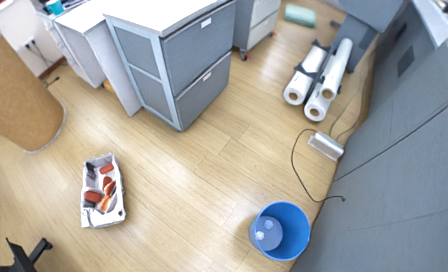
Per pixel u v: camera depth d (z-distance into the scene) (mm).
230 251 1070
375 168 780
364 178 837
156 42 721
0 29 1032
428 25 758
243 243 1094
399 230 441
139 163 1300
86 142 1355
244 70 1764
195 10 727
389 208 544
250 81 1698
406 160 574
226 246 1083
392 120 817
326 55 1734
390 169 655
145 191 1213
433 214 346
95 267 963
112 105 1526
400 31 1430
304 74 1383
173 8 736
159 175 1268
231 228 1134
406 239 395
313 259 847
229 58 1305
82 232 1053
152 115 1487
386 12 1133
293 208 923
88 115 1473
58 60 1754
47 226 1038
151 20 684
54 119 1309
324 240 870
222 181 1269
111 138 1380
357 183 885
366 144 1006
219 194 1229
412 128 616
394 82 1206
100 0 918
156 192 1214
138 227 1104
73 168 1251
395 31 1566
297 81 1417
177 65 874
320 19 2470
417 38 1011
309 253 928
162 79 936
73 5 936
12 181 1152
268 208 974
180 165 1308
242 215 1173
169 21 678
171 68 850
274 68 1804
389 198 573
